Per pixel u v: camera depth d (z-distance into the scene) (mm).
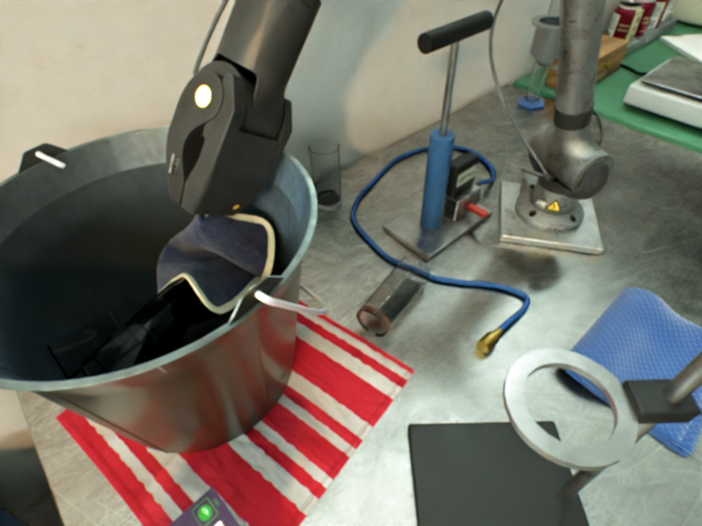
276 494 433
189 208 387
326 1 640
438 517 405
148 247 543
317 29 656
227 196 399
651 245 665
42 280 446
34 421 495
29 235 433
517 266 642
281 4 337
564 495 406
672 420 267
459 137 903
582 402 492
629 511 414
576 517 401
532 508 408
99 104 512
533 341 551
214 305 442
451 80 528
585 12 456
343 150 838
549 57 778
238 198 414
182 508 427
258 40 345
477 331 564
